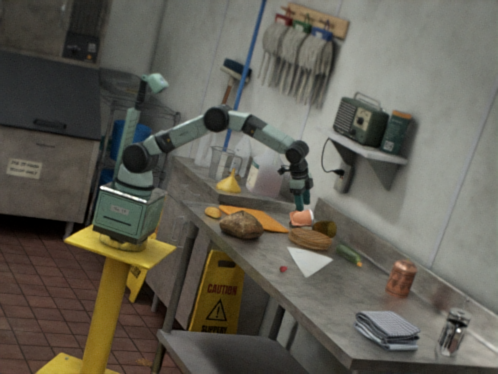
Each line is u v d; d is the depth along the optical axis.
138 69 6.355
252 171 4.490
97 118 5.629
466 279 3.413
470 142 3.445
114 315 3.927
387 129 3.748
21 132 5.430
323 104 4.373
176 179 4.839
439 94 3.623
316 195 4.373
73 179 5.676
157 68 6.274
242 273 4.540
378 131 3.805
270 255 3.599
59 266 5.449
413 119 3.758
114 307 3.907
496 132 3.326
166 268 4.875
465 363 3.015
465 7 3.522
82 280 5.332
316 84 4.394
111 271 3.840
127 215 3.664
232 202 4.382
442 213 3.559
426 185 3.656
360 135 3.824
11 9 5.412
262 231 3.784
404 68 3.834
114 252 3.712
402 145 3.811
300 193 3.488
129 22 6.190
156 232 5.200
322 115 4.374
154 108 5.806
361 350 2.888
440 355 3.026
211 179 4.554
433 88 3.658
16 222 5.995
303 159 3.472
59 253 5.656
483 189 3.366
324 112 4.360
